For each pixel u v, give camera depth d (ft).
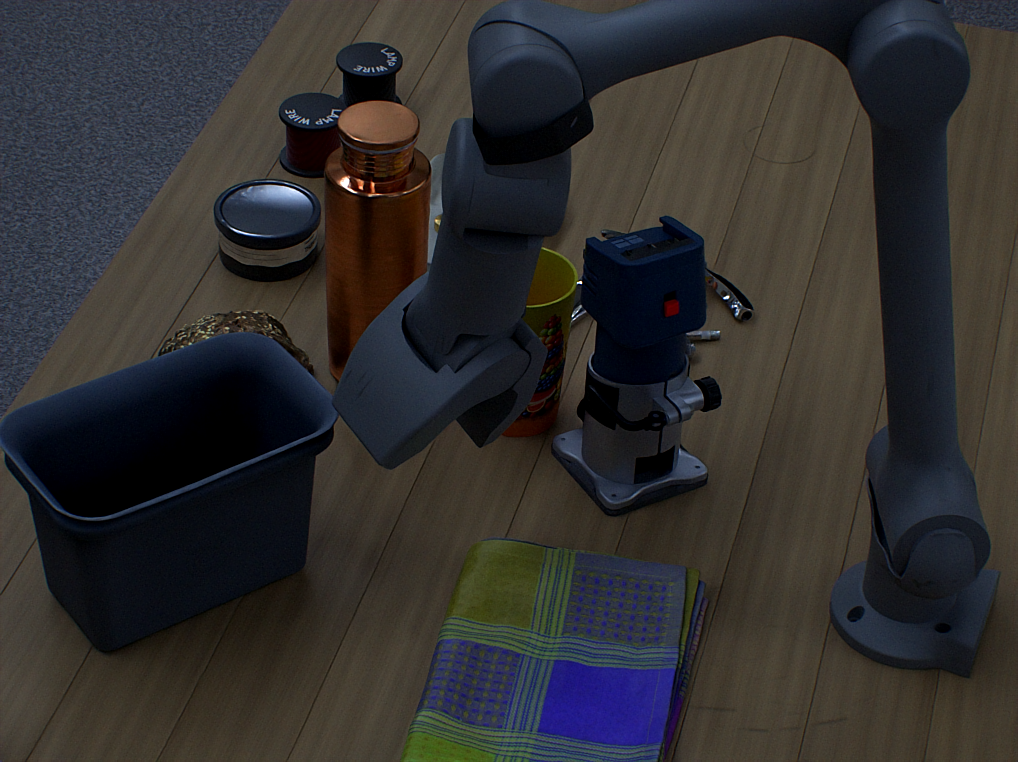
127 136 12.506
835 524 5.956
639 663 5.479
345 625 5.599
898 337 5.154
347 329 6.170
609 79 4.734
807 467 6.124
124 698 5.385
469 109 7.401
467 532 5.872
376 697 5.422
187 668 5.467
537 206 4.844
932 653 5.549
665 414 5.783
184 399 5.637
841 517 5.977
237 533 5.503
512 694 5.382
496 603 5.602
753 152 7.282
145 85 12.907
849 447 6.194
